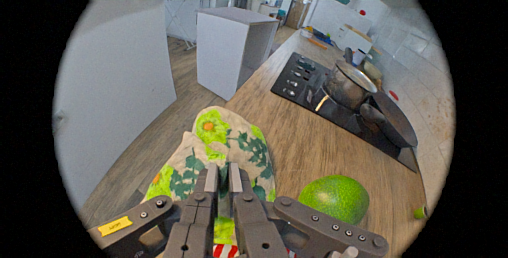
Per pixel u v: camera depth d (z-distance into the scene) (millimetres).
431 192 159
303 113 255
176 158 128
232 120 166
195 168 110
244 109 227
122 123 773
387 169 211
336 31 968
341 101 300
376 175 196
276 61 373
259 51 1552
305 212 53
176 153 137
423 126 270
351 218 85
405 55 419
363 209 91
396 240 108
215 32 1014
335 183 108
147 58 777
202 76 1454
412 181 202
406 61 411
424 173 210
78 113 402
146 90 904
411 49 374
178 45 2137
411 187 189
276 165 176
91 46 356
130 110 816
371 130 273
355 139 245
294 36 650
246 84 271
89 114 481
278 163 178
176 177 111
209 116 166
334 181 111
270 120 224
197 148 117
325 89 330
